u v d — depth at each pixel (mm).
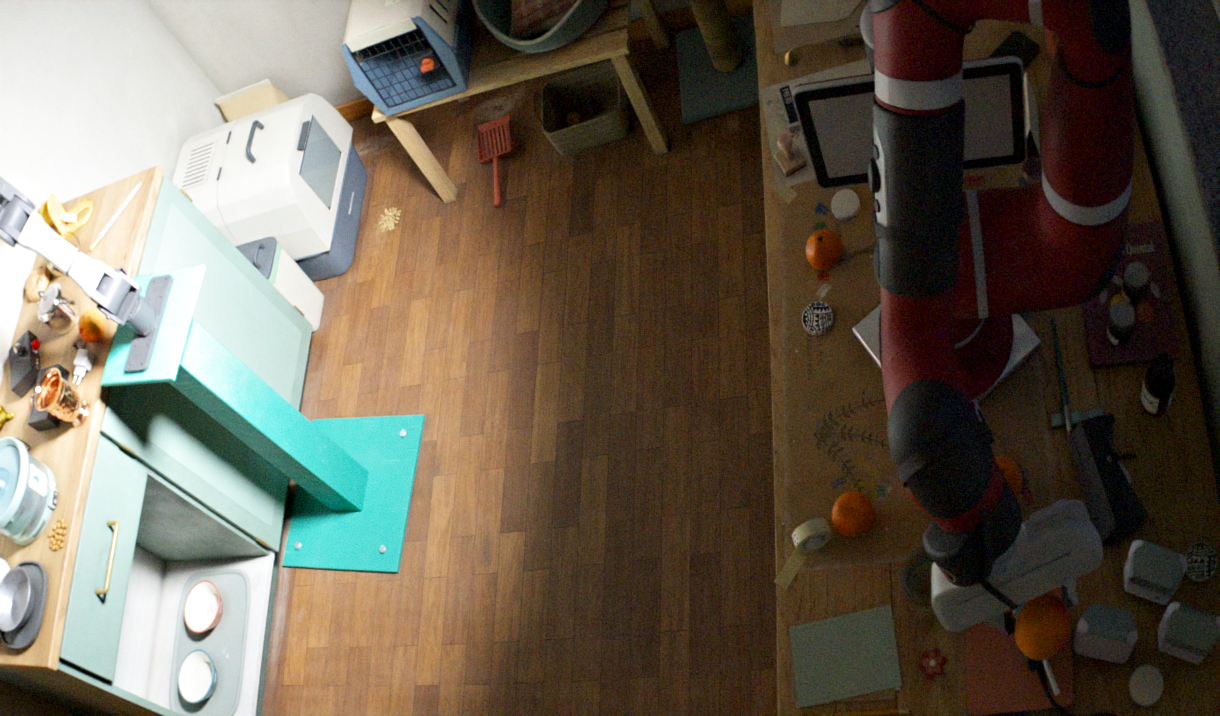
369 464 2765
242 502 2550
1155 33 1280
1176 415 1364
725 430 2460
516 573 2497
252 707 2491
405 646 2519
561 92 3004
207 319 2495
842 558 1465
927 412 976
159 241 2341
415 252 3033
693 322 2609
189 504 2391
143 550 2704
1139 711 1227
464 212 3029
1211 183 1164
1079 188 1011
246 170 2853
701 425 2487
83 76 2643
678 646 2286
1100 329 1443
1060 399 1440
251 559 2677
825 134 1146
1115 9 826
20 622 1875
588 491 2520
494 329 2815
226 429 2523
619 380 2615
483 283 2894
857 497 1440
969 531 1015
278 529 2683
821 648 1421
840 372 1583
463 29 2630
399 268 3031
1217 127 1189
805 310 1635
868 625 1410
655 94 2960
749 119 2807
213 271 2535
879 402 1541
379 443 2782
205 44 3086
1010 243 1135
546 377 2694
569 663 2357
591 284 2764
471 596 2513
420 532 2638
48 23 2506
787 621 1457
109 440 2136
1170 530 1305
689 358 2572
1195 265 1365
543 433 2630
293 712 2551
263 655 2627
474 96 3219
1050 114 981
